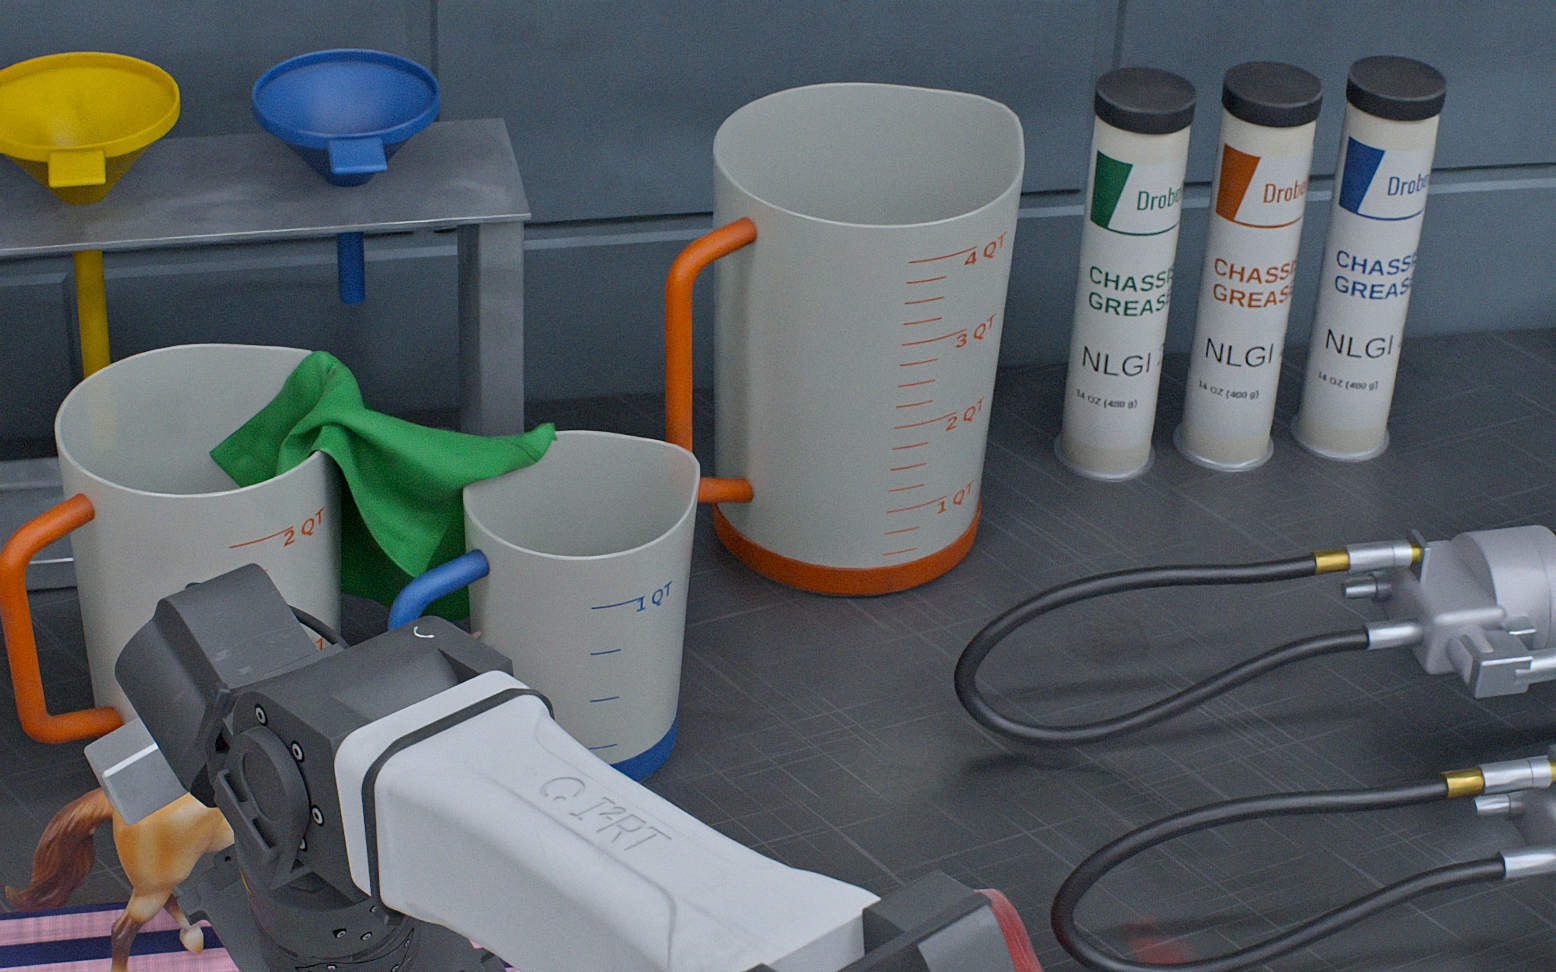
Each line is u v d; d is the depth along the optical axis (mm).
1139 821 1536
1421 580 1572
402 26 1713
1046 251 1883
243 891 1085
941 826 1527
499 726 899
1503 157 1914
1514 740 1603
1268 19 1825
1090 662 1646
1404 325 1970
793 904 805
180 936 1415
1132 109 1667
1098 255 1725
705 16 1749
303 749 915
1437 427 1859
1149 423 1790
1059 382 1884
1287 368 1909
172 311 1782
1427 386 1899
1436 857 1521
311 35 1705
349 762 895
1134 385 1764
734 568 1705
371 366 1830
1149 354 1757
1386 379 1803
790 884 814
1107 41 1816
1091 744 1587
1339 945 1463
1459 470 1820
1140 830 1401
